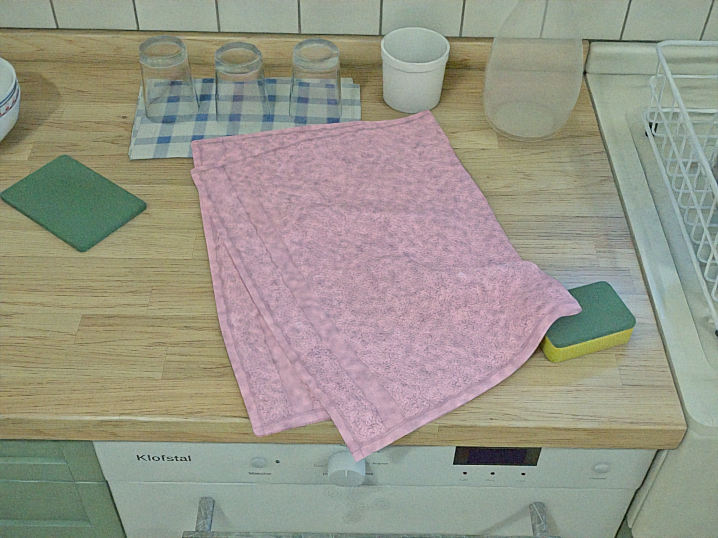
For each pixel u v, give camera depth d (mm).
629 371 909
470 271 951
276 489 1002
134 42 1251
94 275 987
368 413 859
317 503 1024
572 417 869
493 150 1155
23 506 1072
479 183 1109
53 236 1028
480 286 945
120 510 1038
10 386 881
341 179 1096
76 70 1261
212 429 869
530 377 902
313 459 950
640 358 921
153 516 1047
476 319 940
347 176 1100
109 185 1078
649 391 892
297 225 1026
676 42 1139
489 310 945
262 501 1021
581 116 1210
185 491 1006
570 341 894
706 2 1213
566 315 911
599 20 1233
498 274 950
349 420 855
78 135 1159
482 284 946
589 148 1162
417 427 855
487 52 1260
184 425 864
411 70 1149
